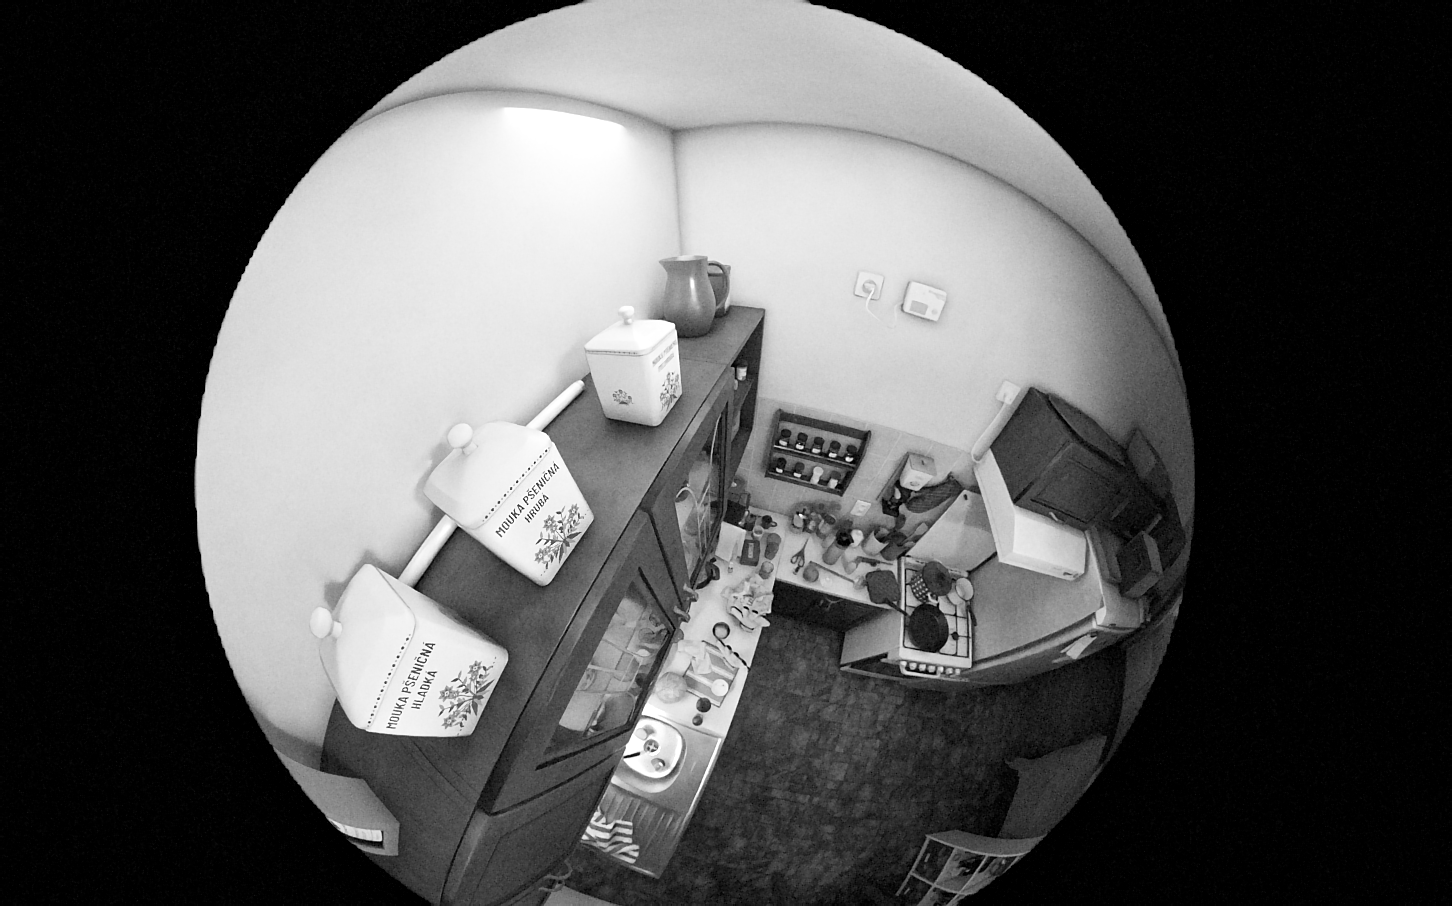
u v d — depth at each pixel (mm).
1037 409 562
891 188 431
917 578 1233
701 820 1133
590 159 341
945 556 1266
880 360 834
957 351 677
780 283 781
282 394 101
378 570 158
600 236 473
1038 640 618
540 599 279
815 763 1335
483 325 336
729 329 729
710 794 1261
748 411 1203
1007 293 459
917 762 1167
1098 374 369
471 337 325
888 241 551
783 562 1491
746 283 820
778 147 455
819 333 859
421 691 131
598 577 298
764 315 877
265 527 94
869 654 1377
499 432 236
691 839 1035
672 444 428
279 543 113
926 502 1146
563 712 242
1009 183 209
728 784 1302
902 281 617
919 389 838
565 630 258
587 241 450
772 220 635
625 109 302
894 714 1457
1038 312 427
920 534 1269
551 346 479
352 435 202
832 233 603
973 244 425
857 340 820
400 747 143
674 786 826
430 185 152
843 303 750
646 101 277
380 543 258
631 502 361
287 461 122
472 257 269
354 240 110
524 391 455
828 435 1152
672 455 415
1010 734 1007
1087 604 417
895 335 749
